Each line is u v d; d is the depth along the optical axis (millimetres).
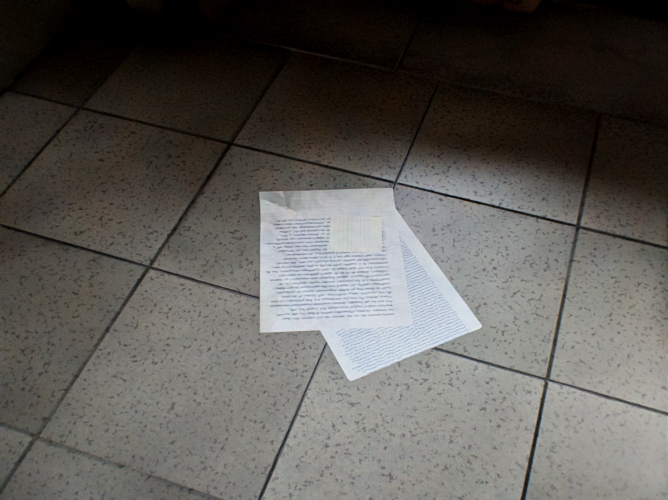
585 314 322
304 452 281
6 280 332
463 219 357
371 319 319
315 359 307
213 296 327
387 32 455
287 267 336
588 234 351
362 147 389
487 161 383
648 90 420
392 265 337
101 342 312
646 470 277
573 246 349
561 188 371
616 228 354
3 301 325
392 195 365
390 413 292
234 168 379
